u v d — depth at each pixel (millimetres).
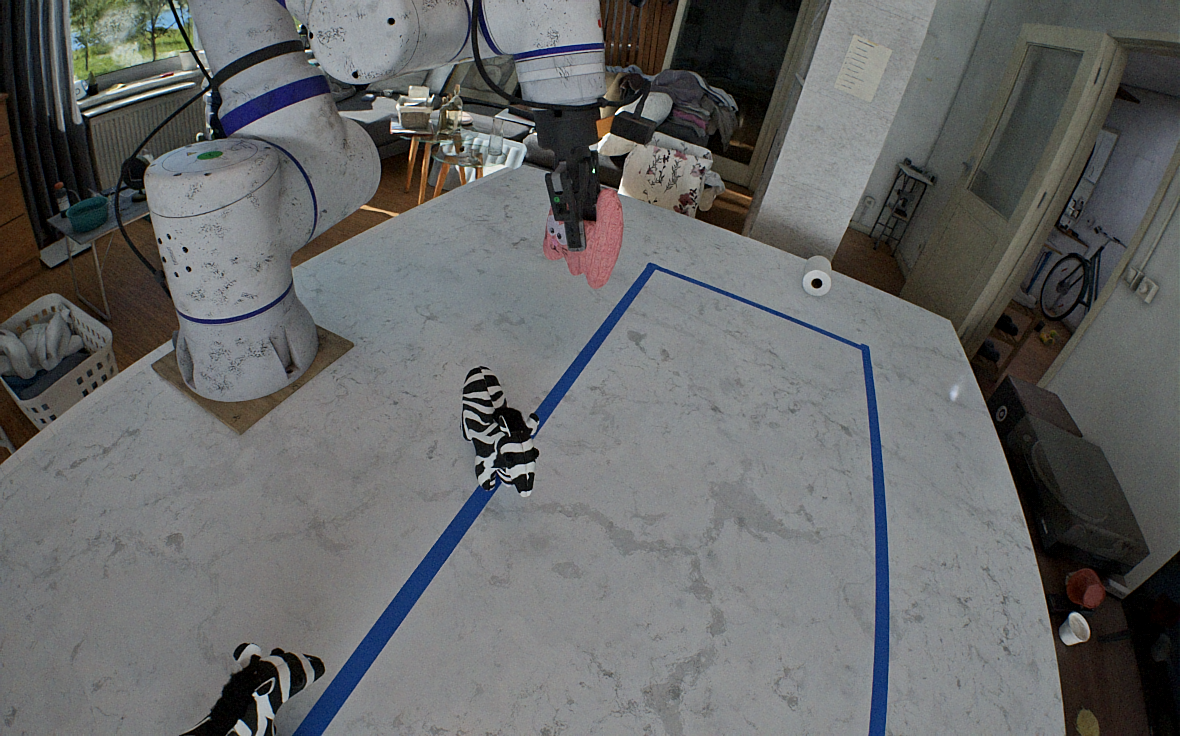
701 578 512
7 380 1025
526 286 905
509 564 484
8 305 1431
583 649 428
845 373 894
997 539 620
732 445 686
